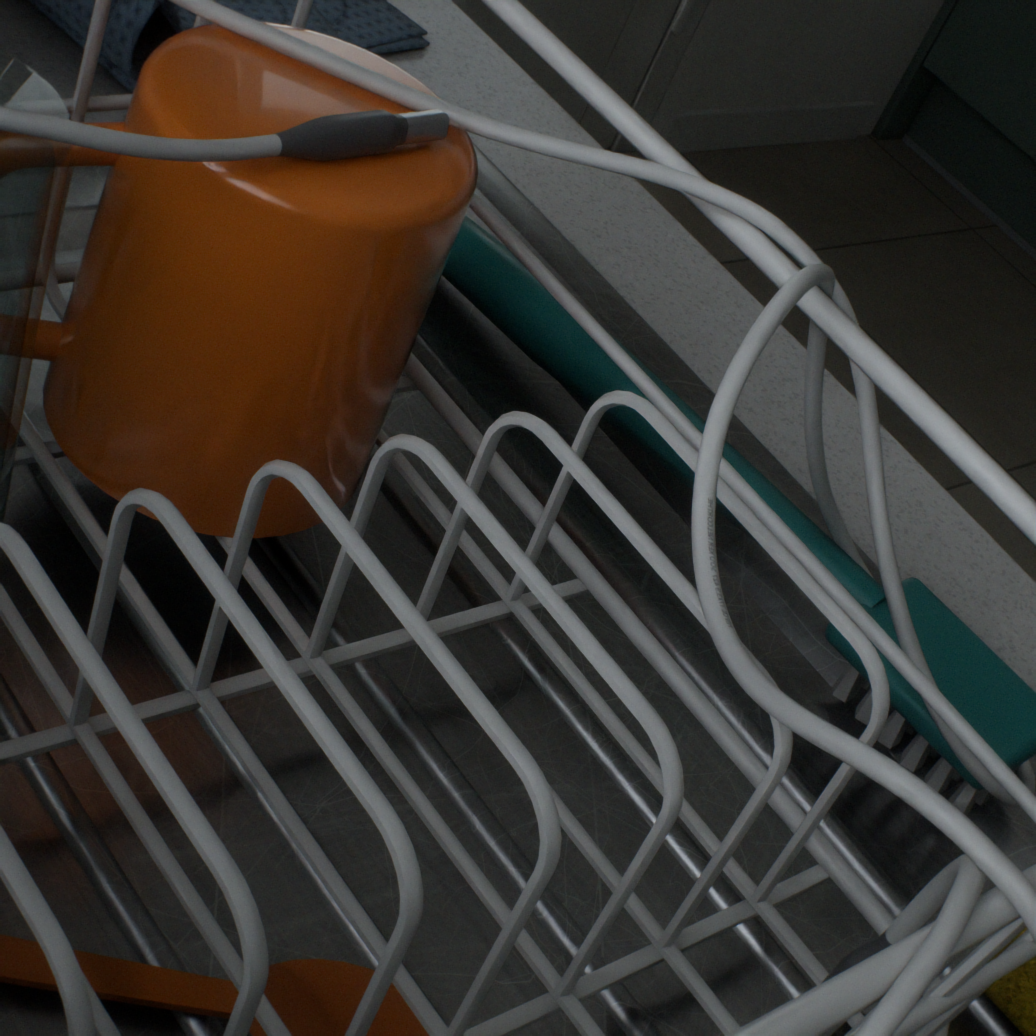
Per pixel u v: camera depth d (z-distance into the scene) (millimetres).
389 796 437
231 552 377
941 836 495
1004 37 2814
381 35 689
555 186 664
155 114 391
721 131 2759
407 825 432
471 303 598
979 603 572
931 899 332
